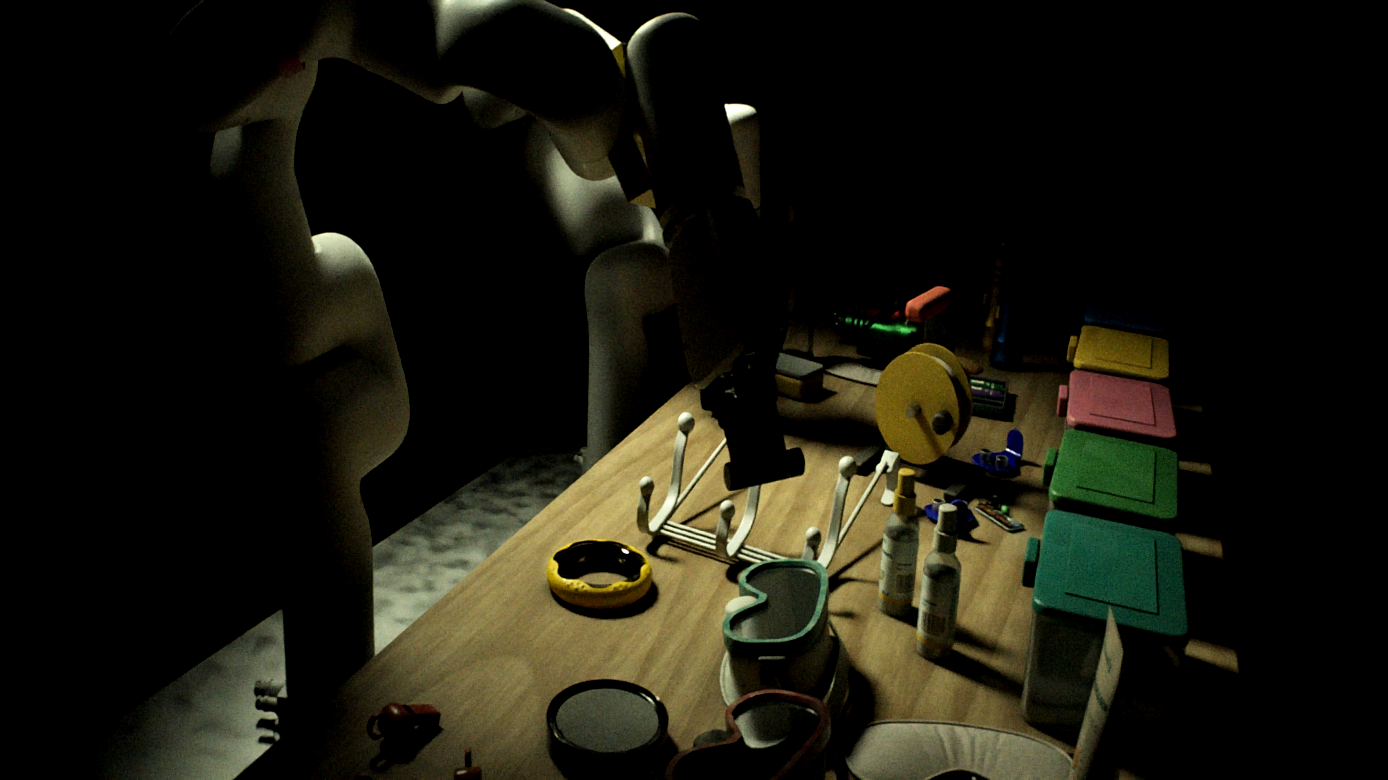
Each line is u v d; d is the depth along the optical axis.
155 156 7.628
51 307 4.840
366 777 0.848
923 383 1.444
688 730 0.976
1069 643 1.137
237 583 2.885
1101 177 7.396
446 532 1.713
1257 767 2.432
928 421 1.449
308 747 0.923
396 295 5.281
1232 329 5.647
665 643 1.097
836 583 1.222
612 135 0.976
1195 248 7.390
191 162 7.994
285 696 1.232
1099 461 1.274
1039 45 5.911
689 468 1.472
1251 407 4.586
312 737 0.934
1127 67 5.733
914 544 1.149
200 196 6.994
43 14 7.438
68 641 2.599
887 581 1.160
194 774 1.186
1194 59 5.607
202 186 7.268
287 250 1.132
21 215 6.327
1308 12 7.207
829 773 0.934
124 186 7.120
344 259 1.204
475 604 1.140
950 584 1.075
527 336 4.554
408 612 1.504
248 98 1.020
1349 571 3.301
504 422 3.964
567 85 0.924
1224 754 0.981
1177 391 1.872
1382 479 3.969
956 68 6.171
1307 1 7.165
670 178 0.951
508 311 4.726
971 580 1.245
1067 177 9.708
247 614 2.757
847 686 1.049
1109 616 0.832
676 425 1.603
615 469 1.456
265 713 1.289
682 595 1.181
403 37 1.010
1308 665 2.818
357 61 1.052
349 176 7.808
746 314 0.906
